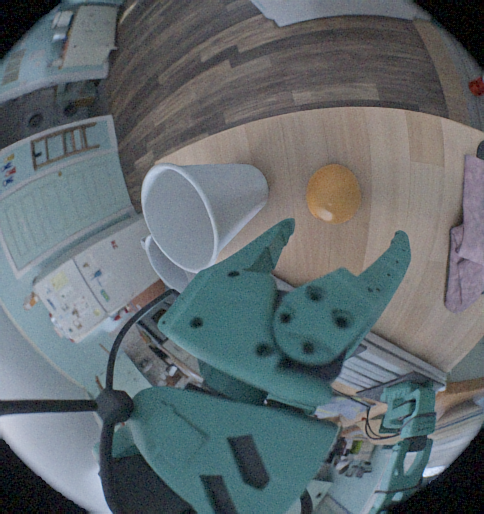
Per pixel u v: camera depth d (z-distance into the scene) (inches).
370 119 3.66
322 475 19.52
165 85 40.38
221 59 28.38
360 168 4.82
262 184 6.71
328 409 12.42
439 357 4.50
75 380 52.53
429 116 2.06
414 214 4.18
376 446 13.27
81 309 45.43
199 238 6.89
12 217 30.29
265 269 3.54
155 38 27.76
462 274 2.81
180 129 47.93
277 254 3.88
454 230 2.89
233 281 2.13
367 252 6.07
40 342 40.04
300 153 5.81
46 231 48.85
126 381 66.81
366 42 10.10
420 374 4.40
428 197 3.52
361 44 11.22
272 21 15.72
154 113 49.43
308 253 7.78
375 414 11.35
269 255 3.59
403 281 5.41
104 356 74.76
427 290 4.66
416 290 5.07
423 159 3.08
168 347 77.70
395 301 5.97
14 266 32.38
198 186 3.64
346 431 20.41
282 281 9.31
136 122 56.70
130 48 33.30
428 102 10.44
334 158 5.20
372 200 5.08
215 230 3.98
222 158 7.74
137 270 67.62
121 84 48.58
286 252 8.45
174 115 45.95
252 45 22.81
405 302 5.62
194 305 1.98
